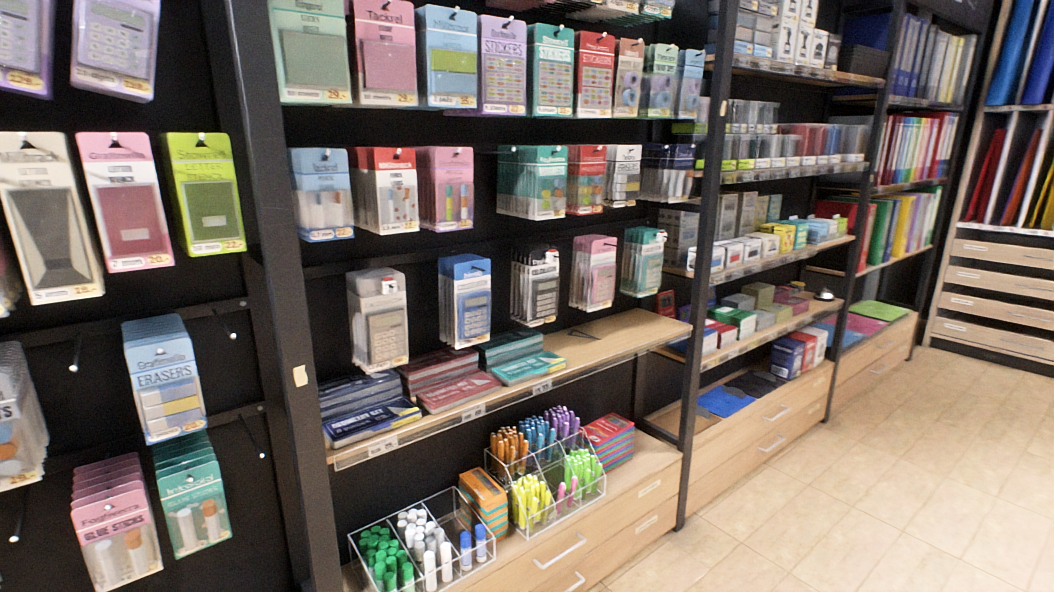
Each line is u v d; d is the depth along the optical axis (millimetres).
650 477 1690
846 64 1930
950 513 1985
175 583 1070
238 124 944
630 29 1509
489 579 1315
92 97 825
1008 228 3107
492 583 1325
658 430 1872
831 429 2553
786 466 2266
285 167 803
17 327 832
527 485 1422
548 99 1131
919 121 2537
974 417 2665
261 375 1069
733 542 1841
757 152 1683
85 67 676
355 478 1278
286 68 809
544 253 1263
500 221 1375
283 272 836
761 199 2013
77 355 770
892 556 1781
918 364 3284
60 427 895
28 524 897
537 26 1072
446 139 1225
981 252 3228
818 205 2524
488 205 1340
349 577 1279
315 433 932
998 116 3340
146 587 1038
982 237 3678
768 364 2479
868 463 2288
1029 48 2907
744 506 2021
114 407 937
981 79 3580
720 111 1469
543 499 1450
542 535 1415
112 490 811
